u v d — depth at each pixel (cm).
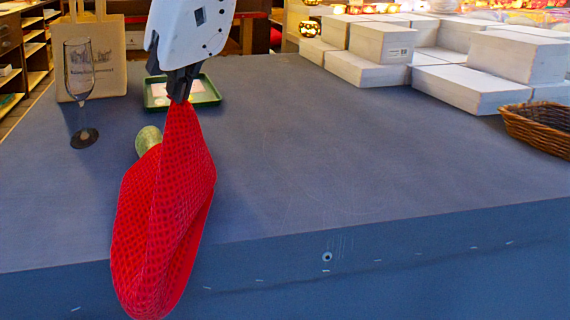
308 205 33.2
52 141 46.3
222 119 52.3
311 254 30.5
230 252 29.1
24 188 36.4
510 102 52.8
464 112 53.6
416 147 43.5
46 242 29.1
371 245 31.4
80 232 30.2
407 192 34.9
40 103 59.6
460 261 35.5
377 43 66.6
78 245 28.7
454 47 76.1
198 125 31.0
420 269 35.3
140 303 23.2
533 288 39.2
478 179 36.8
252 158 41.5
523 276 38.2
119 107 57.4
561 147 39.9
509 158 40.7
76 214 32.4
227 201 33.9
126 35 108.6
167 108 54.8
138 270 26.0
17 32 201.4
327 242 30.5
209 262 29.0
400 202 33.4
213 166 34.8
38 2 250.8
